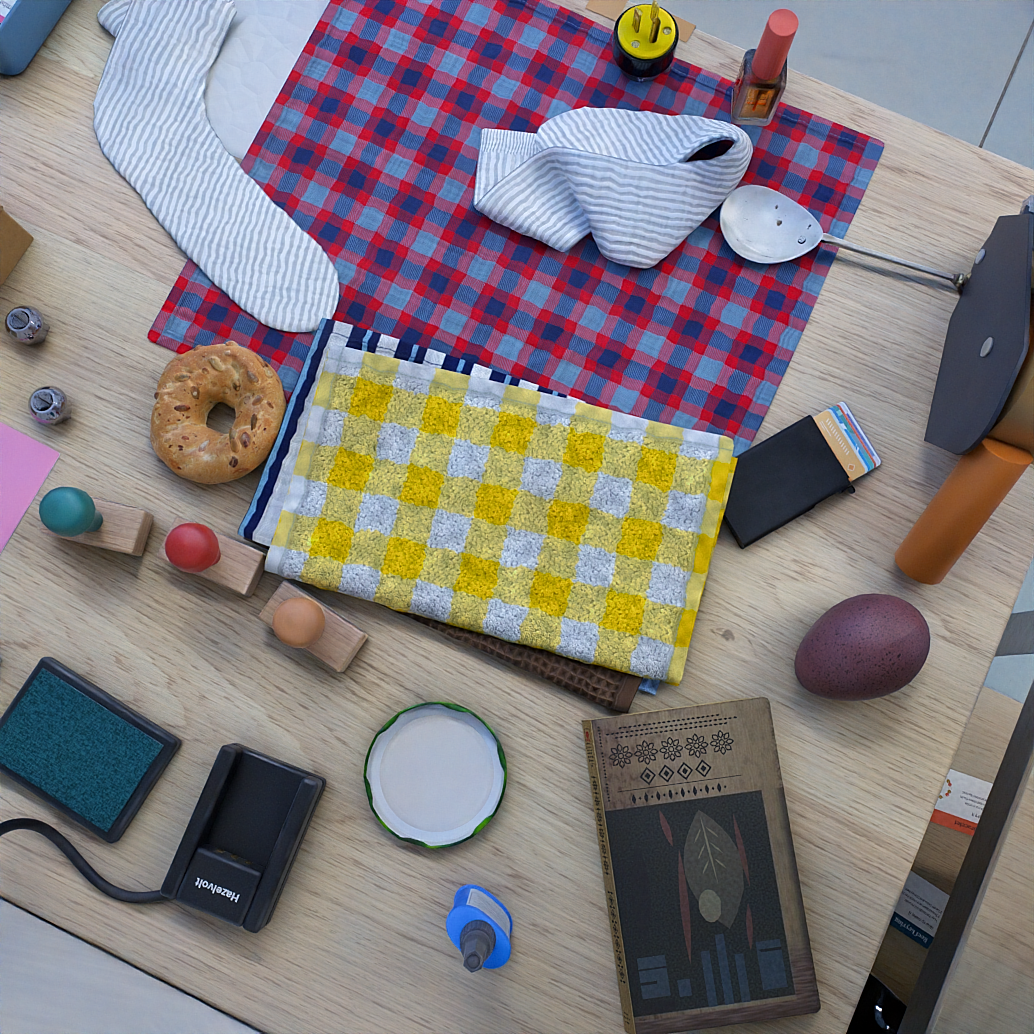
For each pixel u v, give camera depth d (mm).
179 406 606
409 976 579
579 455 607
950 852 973
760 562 617
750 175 657
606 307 643
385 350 627
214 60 672
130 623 613
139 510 605
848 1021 575
